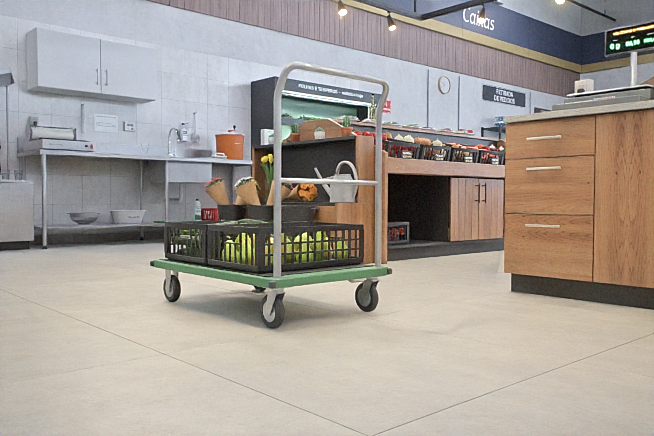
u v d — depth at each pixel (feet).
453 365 5.728
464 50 35.477
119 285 10.864
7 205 17.749
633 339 6.846
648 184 8.487
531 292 10.065
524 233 9.883
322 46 28.295
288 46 26.974
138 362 5.799
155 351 6.212
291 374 5.412
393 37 31.412
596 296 9.278
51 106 20.421
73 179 20.953
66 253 17.034
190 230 8.530
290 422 4.259
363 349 6.315
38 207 20.231
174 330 7.193
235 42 25.141
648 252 8.504
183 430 4.111
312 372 5.476
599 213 8.989
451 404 4.646
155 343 6.552
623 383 5.212
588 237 9.116
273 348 6.344
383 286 10.835
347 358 5.958
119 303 9.020
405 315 8.158
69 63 19.748
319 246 8.123
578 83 10.788
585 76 44.658
